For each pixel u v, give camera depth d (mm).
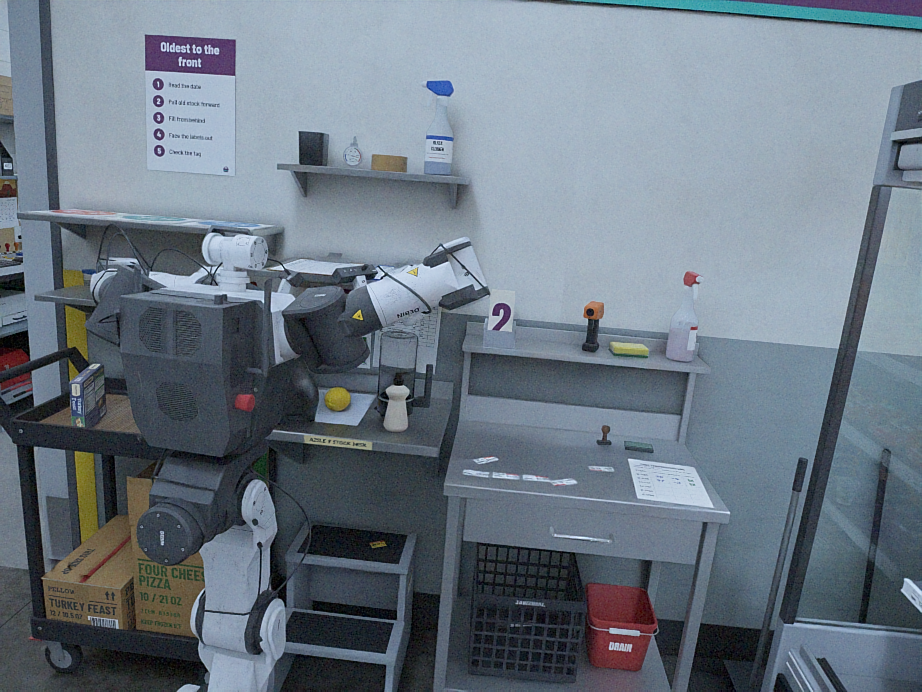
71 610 2026
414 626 2489
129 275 1302
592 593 2221
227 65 2071
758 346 2156
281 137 2113
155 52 2078
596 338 2080
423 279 1245
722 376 2188
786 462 2239
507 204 2111
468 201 2117
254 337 1229
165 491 1226
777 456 2237
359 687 2166
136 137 2146
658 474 1928
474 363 2239
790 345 2148
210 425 1182
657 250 2110
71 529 2496
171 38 2064
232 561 1419
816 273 2090
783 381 2177
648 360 2025
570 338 2163
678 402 2219
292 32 2038
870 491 2242
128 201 2197
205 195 2174
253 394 1247
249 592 1442
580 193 2087
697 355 2178
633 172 2060
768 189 2042
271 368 1253
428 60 2028
